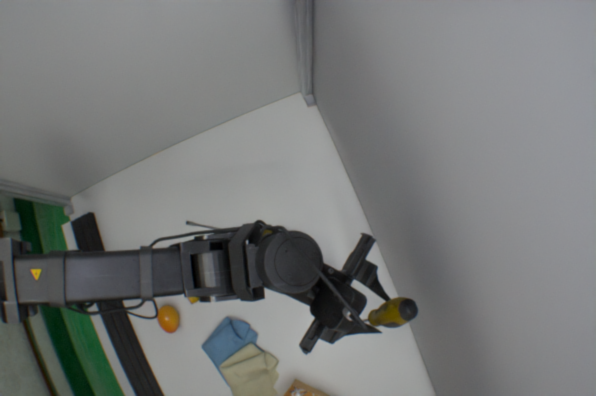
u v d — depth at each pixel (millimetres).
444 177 287
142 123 600
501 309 259
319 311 388
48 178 603
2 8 226
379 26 281
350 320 374
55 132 480
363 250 477
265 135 751
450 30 187
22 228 1375
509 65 151
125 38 377
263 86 671
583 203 133
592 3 85
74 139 530
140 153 713
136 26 367
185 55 471
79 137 533
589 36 95
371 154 492
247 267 389
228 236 420
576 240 146
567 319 168
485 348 319
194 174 743
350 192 734
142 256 358
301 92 750
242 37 489
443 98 234
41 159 527
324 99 651
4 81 316
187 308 709
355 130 524
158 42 416
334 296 384
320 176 738
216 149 749
